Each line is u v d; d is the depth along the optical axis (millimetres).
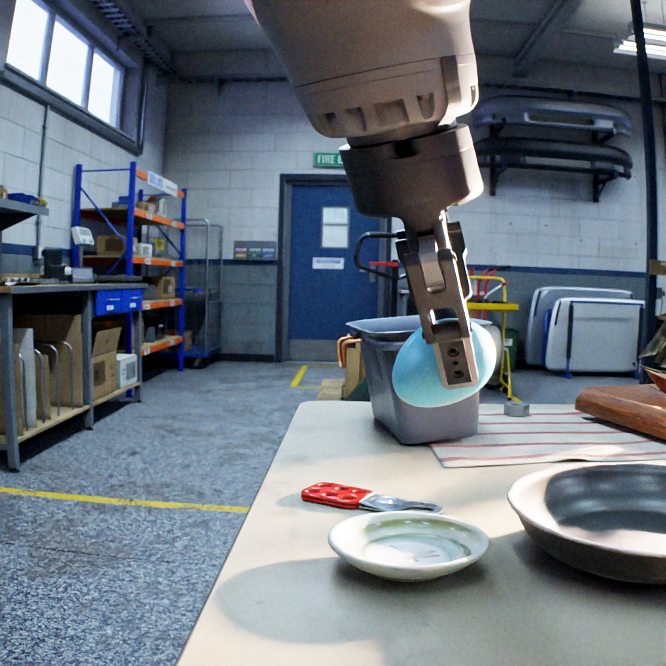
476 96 348
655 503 476
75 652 1330
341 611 337
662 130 6439
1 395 2781
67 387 3494
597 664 267
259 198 6746
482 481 583
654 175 4042
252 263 6818
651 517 459
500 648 292
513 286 6709
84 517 2237
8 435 2688
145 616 1545
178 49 6528
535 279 6690
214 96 6655
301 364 6791
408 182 353
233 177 6736
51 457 2996
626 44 4593
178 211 6800
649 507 475
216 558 1952
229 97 6652
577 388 5433
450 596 354
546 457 655
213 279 6855
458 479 590
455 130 349
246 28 5944
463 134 355
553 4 4919
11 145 3585
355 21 300
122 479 2723
